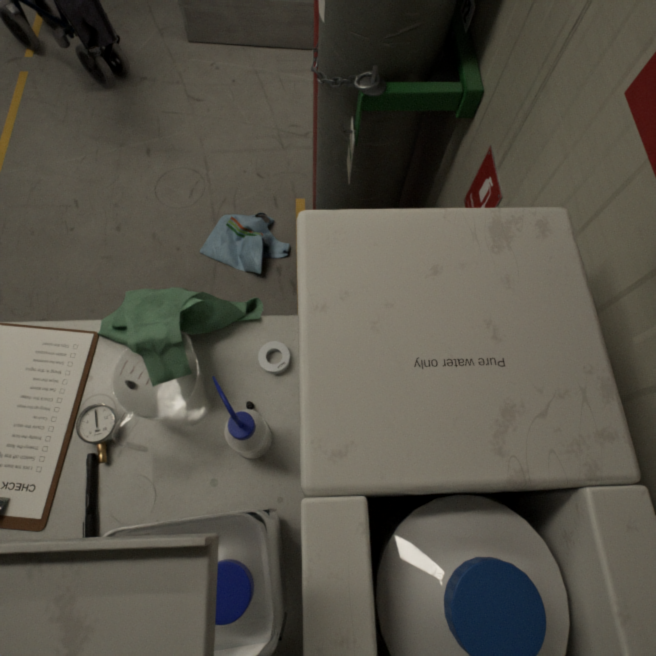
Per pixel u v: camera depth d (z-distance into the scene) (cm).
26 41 227.0
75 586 20.3
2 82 221.1
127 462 72.0
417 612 30.9
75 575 20.5
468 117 79.4
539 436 32.1
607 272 45.4
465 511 33.8
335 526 29.7
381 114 84.5
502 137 68.5
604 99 45.1
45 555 20.8
